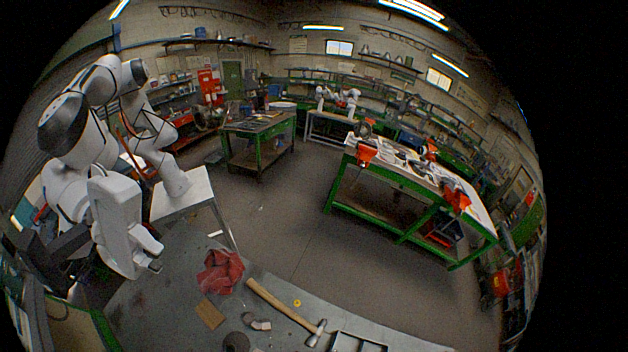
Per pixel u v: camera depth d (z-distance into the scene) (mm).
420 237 1322
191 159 2871
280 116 2078
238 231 1699
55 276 69
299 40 3071
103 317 358
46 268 54
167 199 748
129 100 307
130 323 378
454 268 1115
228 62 2966
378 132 2829
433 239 1292
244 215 1844
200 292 479
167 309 432
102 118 1385
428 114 1792
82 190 117
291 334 398
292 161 2629
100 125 123
